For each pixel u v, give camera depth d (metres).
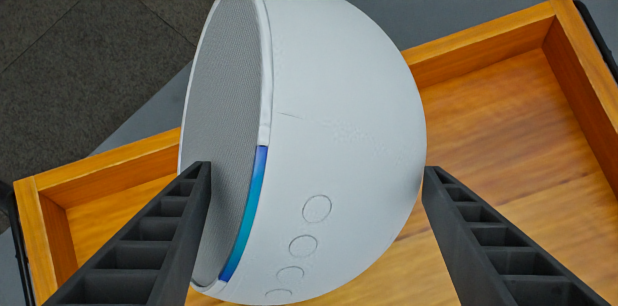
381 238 0.209
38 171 1.507
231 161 0.204
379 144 0.195
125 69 1.568
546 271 0.155
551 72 0.458
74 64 1.580
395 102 0.202
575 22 0.424
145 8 1.612
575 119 0.447
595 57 0.416
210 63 0.239
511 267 0.160
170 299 0.144
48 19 1.619
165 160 0.433
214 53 0.235
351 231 0.198
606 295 0.413
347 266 0.207
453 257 0.177
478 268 0.154
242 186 0.193
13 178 1.506
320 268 0.202
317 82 0.188
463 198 0.197
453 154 0.445
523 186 0.436
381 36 0.213
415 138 0.209
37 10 1.628
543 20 0.428
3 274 0.689
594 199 0.430
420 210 0.436
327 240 0.195
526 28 0.431
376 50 0.204
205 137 0.234
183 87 0.738
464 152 0.445
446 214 0.185
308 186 0.187
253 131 0.189
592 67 0.414
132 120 0.730
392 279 0.424
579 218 0.428
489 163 0.442
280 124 0.184
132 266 0.157
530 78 0.457
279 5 0.199
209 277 0.213
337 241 0.197
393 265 0.426
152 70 1.562
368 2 0.754
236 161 0.200
